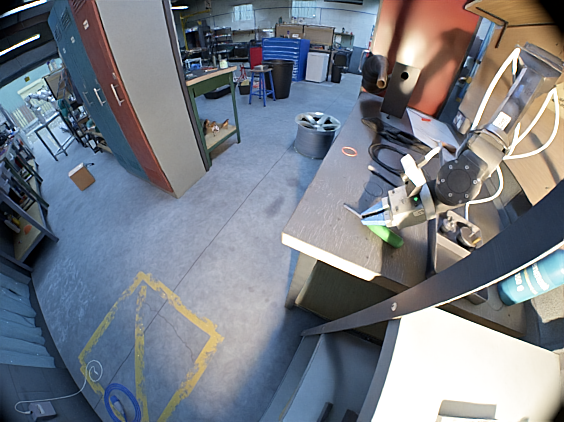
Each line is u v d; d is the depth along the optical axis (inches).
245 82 129.85
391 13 23.57
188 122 51.68
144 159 49.91
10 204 28.27
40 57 89.39
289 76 113.69
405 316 6.98
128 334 34.19
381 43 29.86
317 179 16.62
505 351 4.80
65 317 32.97
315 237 12.87
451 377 4.89
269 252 50.00
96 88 32.93
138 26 23.51
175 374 30.35
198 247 50.42
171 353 33.11
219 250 50.05
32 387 12.26
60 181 73.14
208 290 43.09
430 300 5.40
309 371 17.00
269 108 113.39
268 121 99.74
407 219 10.19
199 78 46.64
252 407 27.51
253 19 224.36
